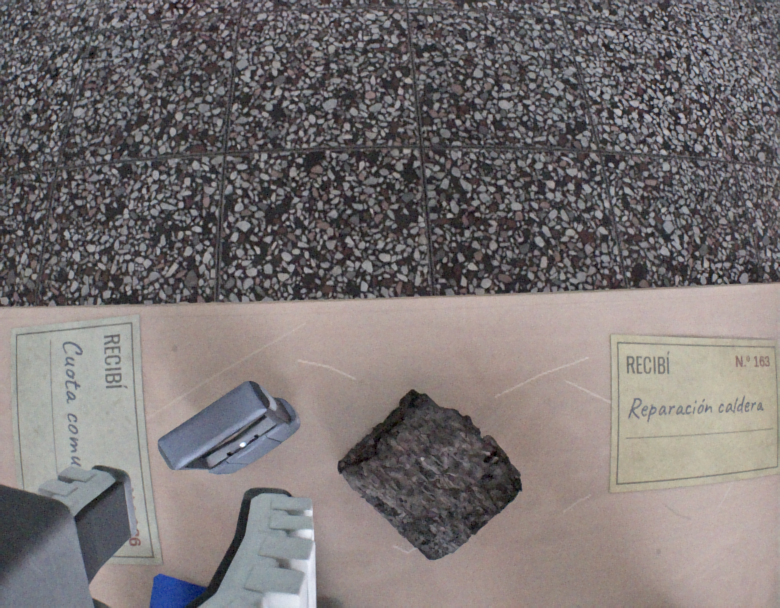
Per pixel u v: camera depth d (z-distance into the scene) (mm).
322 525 262
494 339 293
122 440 267
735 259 1146
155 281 1065
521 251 1120
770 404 287
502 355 291
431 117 1202
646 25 1346
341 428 277
